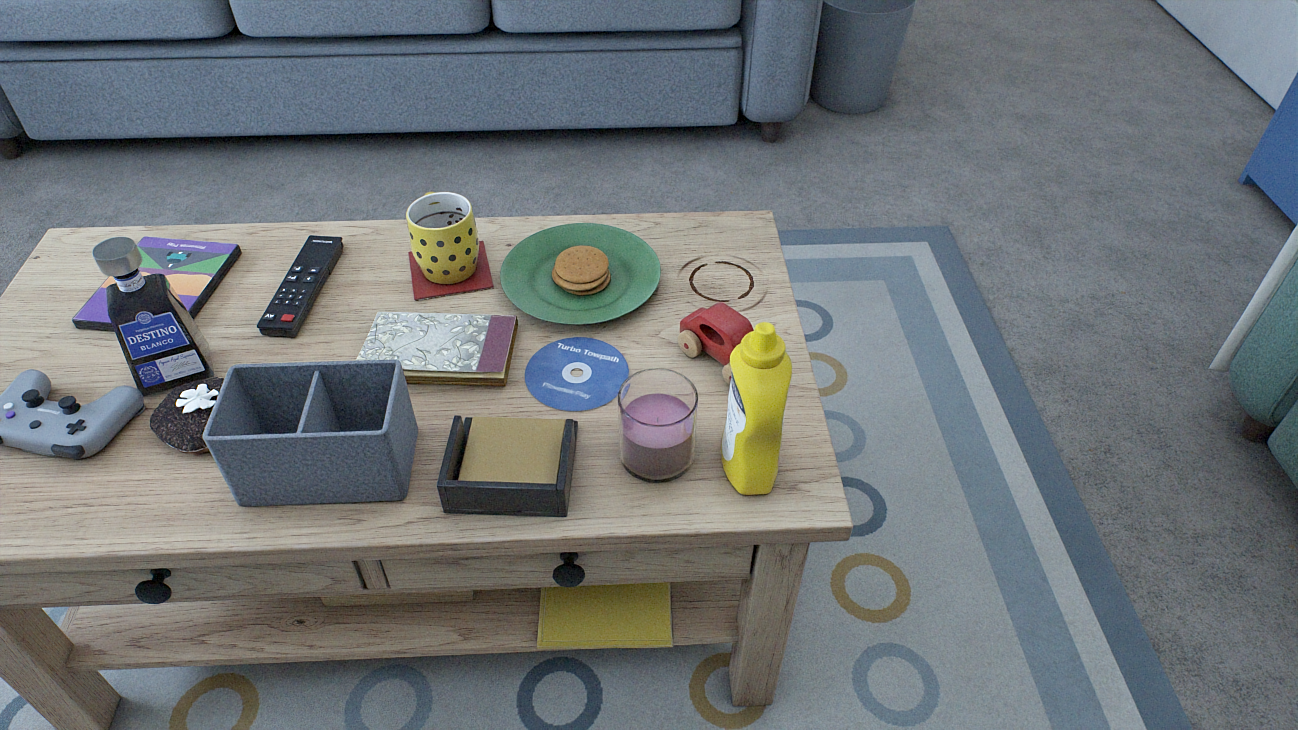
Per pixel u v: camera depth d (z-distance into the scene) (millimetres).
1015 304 1828
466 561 958
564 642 1119
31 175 2146
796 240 1965
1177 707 1222
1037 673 1255
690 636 1134
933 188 2125
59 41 1988
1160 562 1394
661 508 902
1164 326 1783
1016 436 1566
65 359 1050
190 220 2020
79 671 1130
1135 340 1753
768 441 860
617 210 2055
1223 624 1319
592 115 2140
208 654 1113
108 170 2163
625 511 899
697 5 1933
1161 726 1203
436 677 1247
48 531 879
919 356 1707
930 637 1294
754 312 1114
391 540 874
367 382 918
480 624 1144
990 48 2648
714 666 1260
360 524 887
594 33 2028
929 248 1946
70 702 1115
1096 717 1211
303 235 1223
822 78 2342
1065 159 2218
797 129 2314
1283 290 1389
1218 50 2594
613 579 997
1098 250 1957
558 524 888
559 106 2119
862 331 1756
